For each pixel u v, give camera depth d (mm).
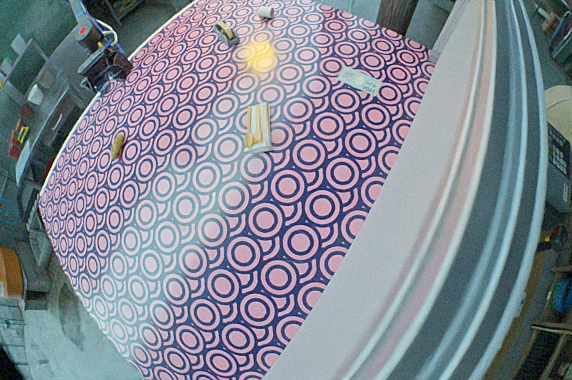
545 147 87
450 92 377
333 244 585
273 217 605
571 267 1034
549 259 1326
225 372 406
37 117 780
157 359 381
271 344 462
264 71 803
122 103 732
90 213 542
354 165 676
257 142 662
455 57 475
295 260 563
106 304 422
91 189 578
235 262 549
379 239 341
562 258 1255
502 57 112
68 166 598
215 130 700
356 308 233
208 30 902
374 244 352
